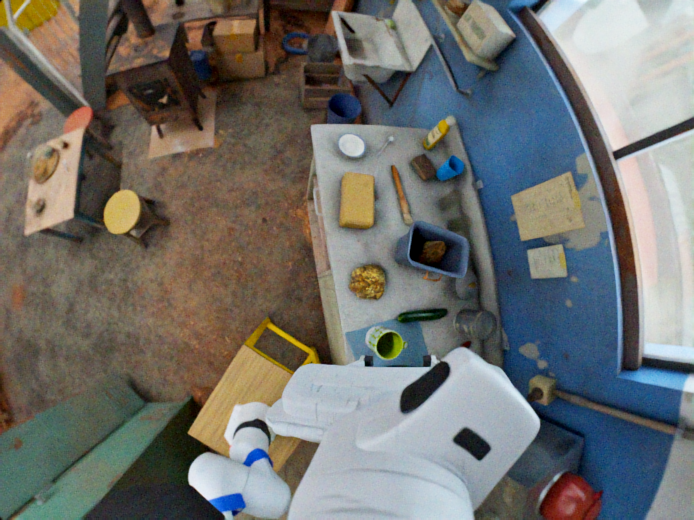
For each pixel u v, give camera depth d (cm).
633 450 25.4
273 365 75.1
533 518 31.3
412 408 8.9
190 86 115.0
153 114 111.6
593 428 37.4
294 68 168.3
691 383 18.2
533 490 31.6
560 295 51.0
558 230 49.5
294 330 147.3
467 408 8.4
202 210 140.9
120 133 128.0
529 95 47.8
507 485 37.2
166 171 136.5
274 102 160.7
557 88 39.5
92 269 115.9
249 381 72.4
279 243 151.2
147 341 122.3
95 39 69.6
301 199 157.7
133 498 6.0
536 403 57.5
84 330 109.2
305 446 124.3
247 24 116.9
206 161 144.3
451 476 7.3
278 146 157.8
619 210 35.9
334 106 159.0
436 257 73.9
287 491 40.6
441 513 5.5
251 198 149.7
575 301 46.5
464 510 5.8
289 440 72.6
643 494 18.8
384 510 5.5
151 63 76.5
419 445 8.1
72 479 36.0
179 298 131.6
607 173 37.0
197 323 132.8
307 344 148.2
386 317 72.9
